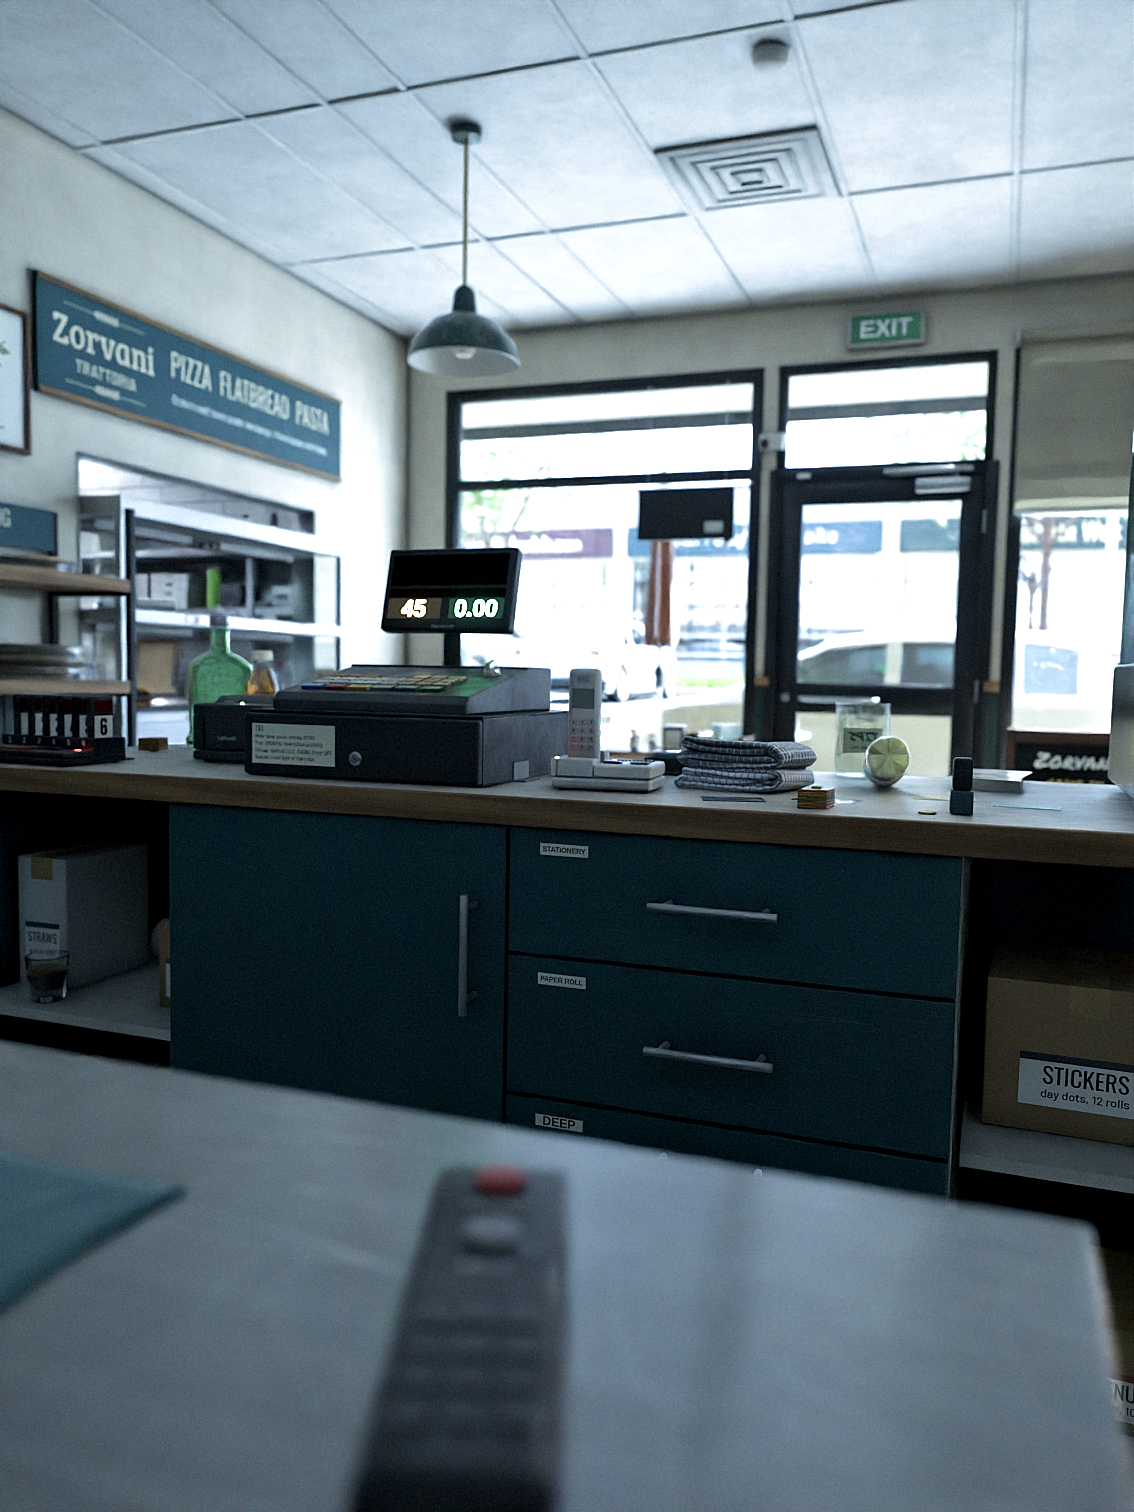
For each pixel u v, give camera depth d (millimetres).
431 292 5463
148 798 1772
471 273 5193
